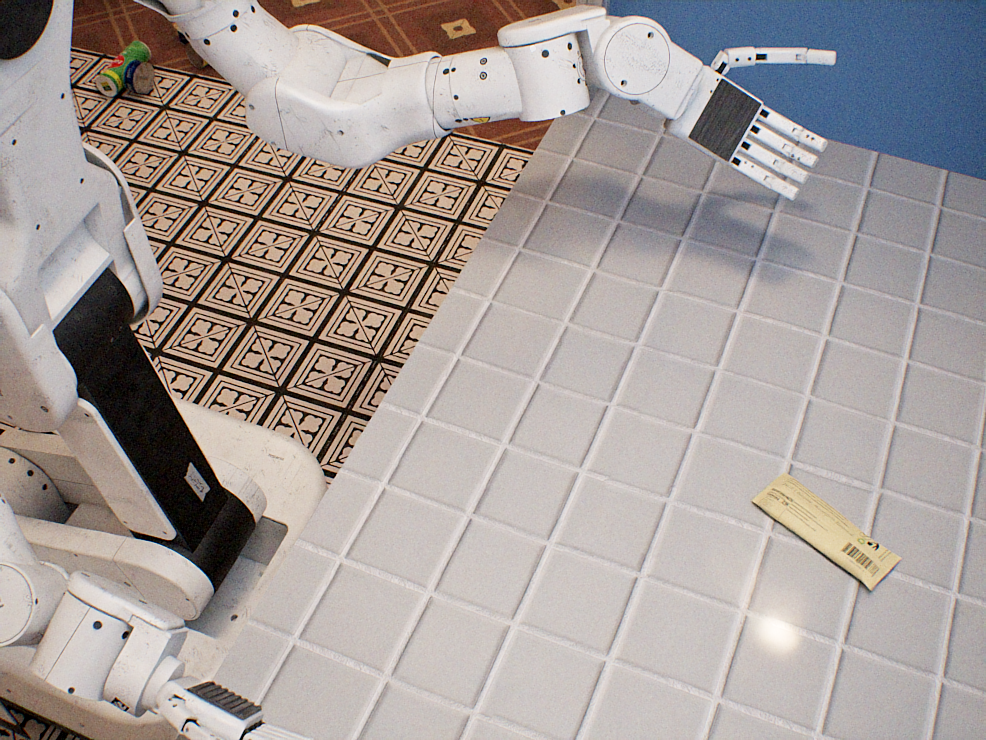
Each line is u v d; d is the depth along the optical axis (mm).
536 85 1117
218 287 2499
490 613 1147
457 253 2558
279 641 1129
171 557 1461
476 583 1170
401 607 1153
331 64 1215
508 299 1438
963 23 1431
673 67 1118
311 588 1168
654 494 1239
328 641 1128
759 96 1642
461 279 1463
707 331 1397
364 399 2282
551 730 1063
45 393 1165
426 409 1323
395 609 1151
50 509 1777
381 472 1264
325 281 2506
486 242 1508
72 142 1074
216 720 949
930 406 1314
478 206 2663
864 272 1462
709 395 1330
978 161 1567
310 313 2442
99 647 971
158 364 2352
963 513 1214
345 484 1254
